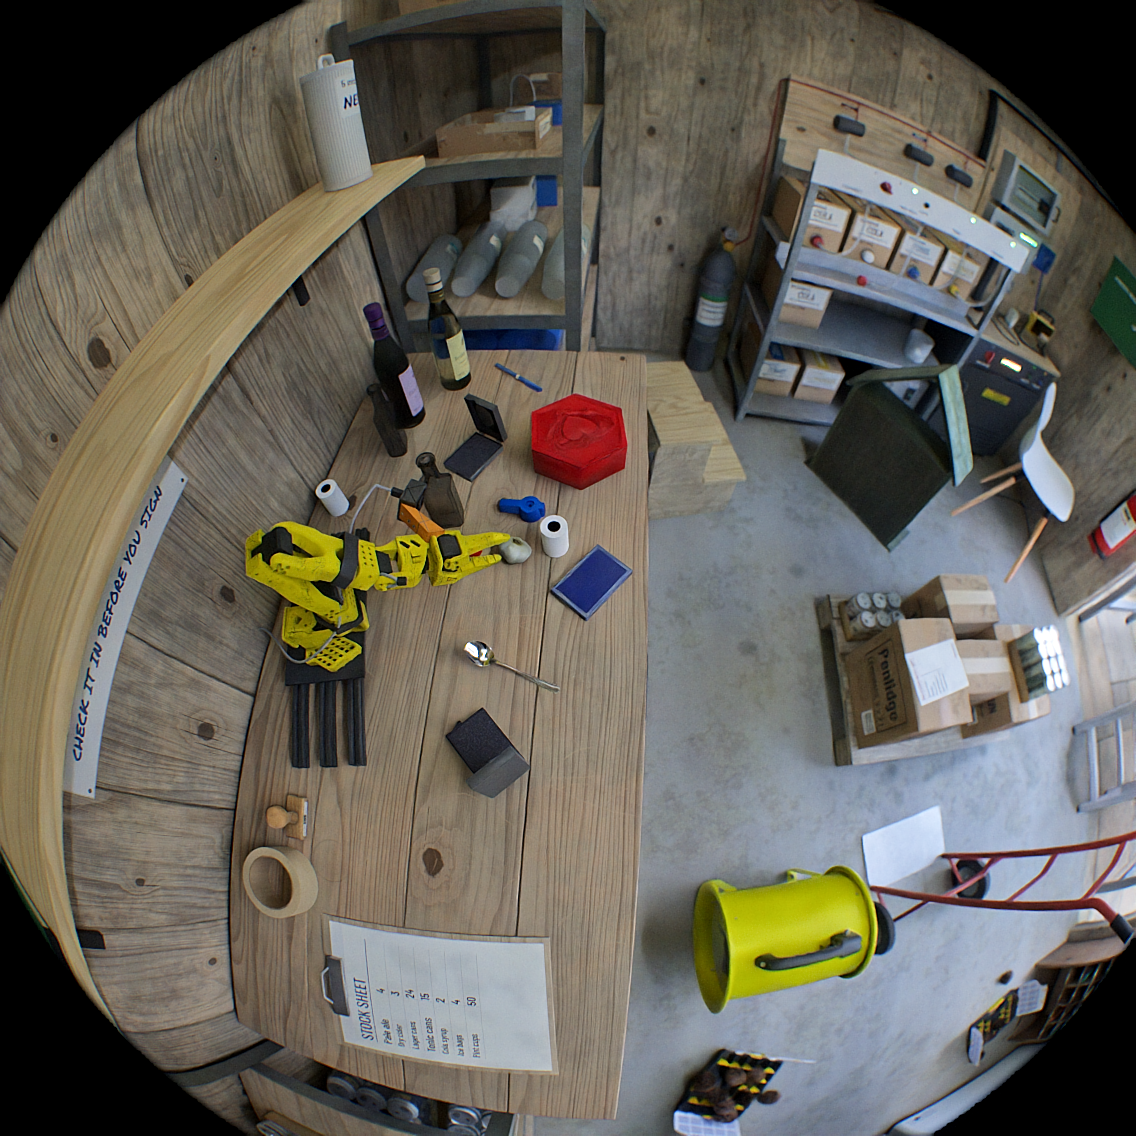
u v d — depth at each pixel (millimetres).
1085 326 1133
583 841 542
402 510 565
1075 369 1314
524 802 564
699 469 1543
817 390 1939
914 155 954
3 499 162
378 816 545
